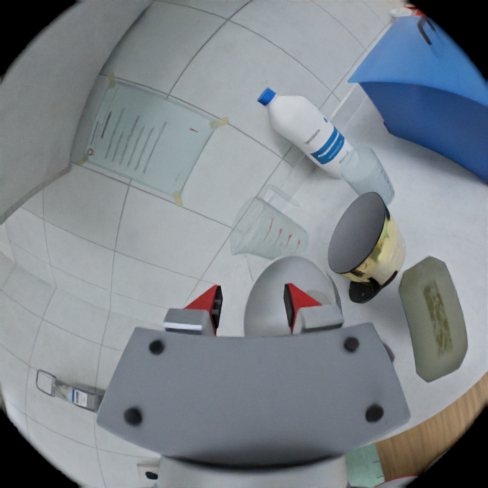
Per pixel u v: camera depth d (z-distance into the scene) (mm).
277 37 228
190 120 341
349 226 177
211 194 471
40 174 192
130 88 253
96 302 653
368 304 229
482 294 66
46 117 127
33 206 322
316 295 320
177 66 252
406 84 99
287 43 240
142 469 177
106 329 617
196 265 615
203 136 371
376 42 189
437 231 156
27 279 429
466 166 98
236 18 182
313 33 212
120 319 703
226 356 54
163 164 392
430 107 94
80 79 147
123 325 691
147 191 427
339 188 358
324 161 325
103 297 639
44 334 365
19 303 328
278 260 334
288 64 281
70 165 308
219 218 520
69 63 83
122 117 292
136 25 135
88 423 236
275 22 194
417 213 192
